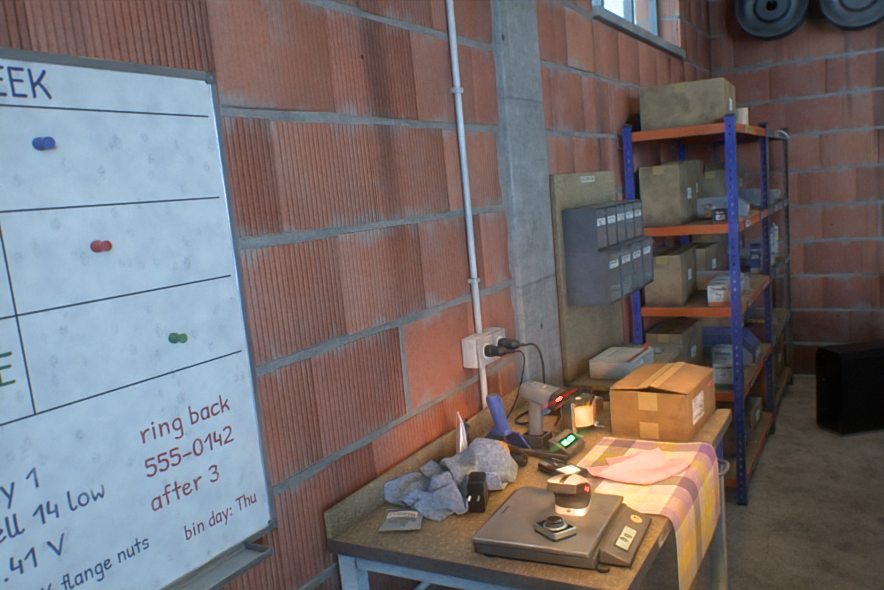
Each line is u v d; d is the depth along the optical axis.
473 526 1.549
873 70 4.799
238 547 1.353
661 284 3.440
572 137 2.892
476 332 2.168
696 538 1.657
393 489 1.727
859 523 3.140
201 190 1.285
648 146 3.822
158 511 1.208
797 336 5.303
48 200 1.049
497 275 2.314
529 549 1.363
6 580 0.997
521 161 2.417
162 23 1.236
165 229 1.220
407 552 1.460
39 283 1.037
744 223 3.350
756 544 3.036
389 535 1.539
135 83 1.172
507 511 1.508
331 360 1.616
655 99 3.307
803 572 2.802
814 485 3.541
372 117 1.747
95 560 1.111
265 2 1.442
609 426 2.098
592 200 3.007
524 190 2.437
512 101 2.359
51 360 1.052
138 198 1.176
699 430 2.007
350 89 1.674
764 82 5.101
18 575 1.012
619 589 1.269
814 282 5.188
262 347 1.433
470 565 1.392
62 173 1.067
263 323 1.436
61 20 1.083
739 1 4.905
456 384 2.089
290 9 1.504
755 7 4.908
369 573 1.734
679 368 2.111
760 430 3.987
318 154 1.578
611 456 1.870
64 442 1.069
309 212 1.552
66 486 1.071
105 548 1.125
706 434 1.973
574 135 2.901
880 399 4.107
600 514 1.461
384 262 1.786
